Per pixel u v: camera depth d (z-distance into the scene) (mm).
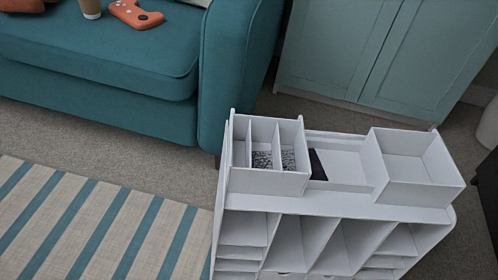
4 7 922
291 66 1441
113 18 1009
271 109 1498
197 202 1138
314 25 1310
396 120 1546
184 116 1031
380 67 1353
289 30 1338
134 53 927
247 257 815
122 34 965
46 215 1040
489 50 1216
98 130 1296
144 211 1090
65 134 1263
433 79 1344
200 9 1120
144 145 1274
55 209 1057
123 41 949
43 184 1110
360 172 770
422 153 816
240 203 675
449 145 1483
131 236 1029
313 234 840
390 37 1266
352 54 1352
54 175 1138
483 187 1231
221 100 924
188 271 980
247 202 678
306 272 867
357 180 753
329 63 1401
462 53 1253
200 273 980
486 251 1149
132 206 1096
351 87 1442
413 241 828
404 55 1307
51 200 1076
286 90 1575
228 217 806
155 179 1179
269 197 693
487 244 1168
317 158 778
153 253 1002
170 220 1080
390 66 1349
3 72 1085
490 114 1428
